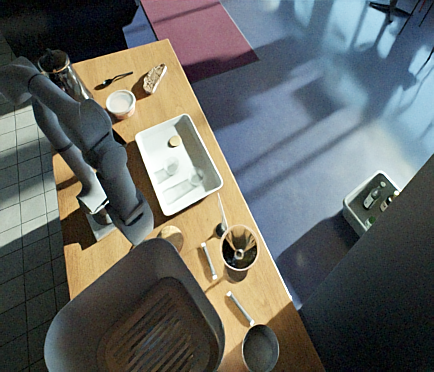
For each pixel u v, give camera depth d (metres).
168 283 0.771
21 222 1.844
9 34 2.021
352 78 2.869
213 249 0.933
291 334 0.826
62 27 2.158
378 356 1.069
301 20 3.330
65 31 2.186
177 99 1.262
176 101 1.255
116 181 0.606
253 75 2.765
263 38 3.086
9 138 2.162
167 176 1.053
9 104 2.328
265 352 0.795
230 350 0.792
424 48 3.251
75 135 0.502
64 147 0.718
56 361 0.522
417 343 0.848
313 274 1.833
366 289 1.010
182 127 1.178
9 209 1.881
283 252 1.890
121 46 2.482
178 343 0.690
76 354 0.596
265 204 2.060
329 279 1.251
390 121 2.602
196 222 0.976
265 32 3.146
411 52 3.189
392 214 0.784
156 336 0.693
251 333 0.815
